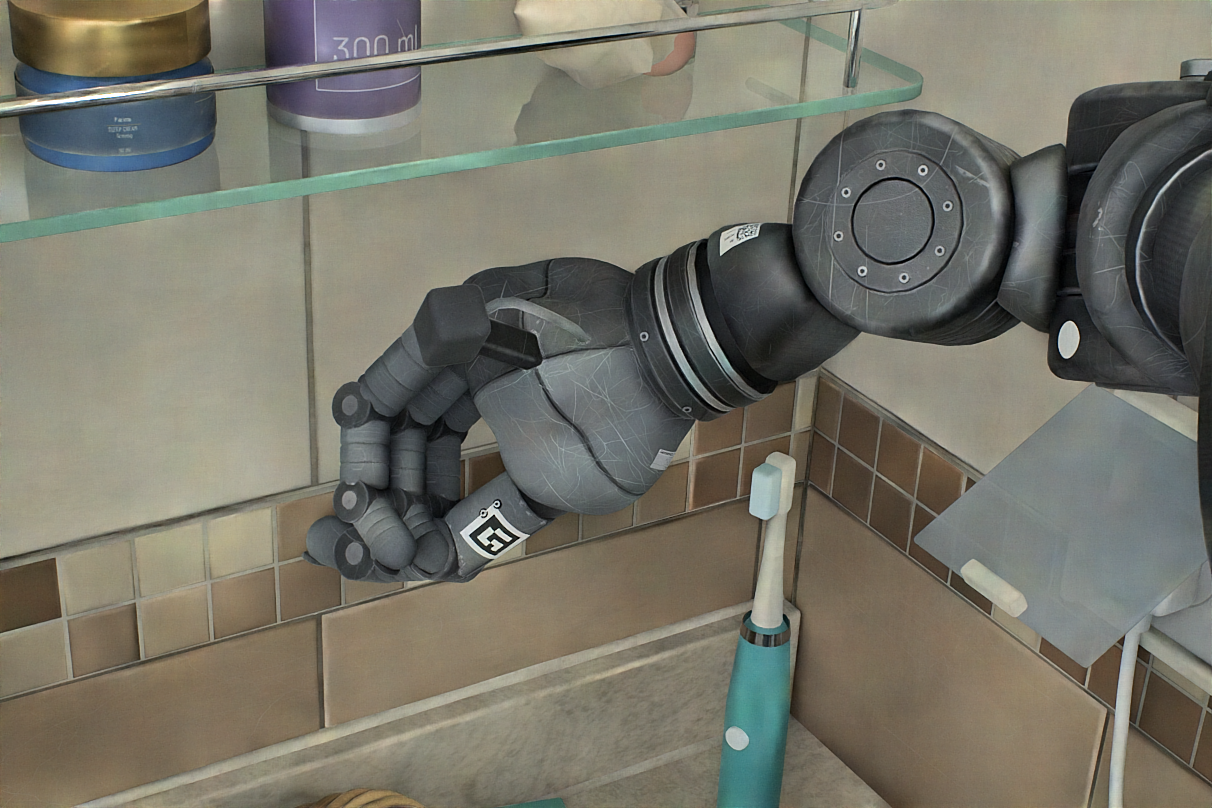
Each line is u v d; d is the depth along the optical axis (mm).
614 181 855
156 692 842
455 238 823
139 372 769
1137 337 527
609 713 976
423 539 681
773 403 969
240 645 855
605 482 651
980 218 575
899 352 914
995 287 584
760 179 900
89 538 793
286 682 879
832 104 725
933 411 901
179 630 834
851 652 1003
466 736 929
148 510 800
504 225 833
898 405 923
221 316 778
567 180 841
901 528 942
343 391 676
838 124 911
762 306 606
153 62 602
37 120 611
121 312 754
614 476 650
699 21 685
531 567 929
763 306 606
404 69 662
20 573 780
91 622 809
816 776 1008
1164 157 517
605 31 666
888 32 871
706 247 656
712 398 640
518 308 589
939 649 936
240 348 790
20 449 756
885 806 988
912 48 859
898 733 981
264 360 798
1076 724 858
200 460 803
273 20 651
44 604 793
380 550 661
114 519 793
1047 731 877
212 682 856
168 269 757
